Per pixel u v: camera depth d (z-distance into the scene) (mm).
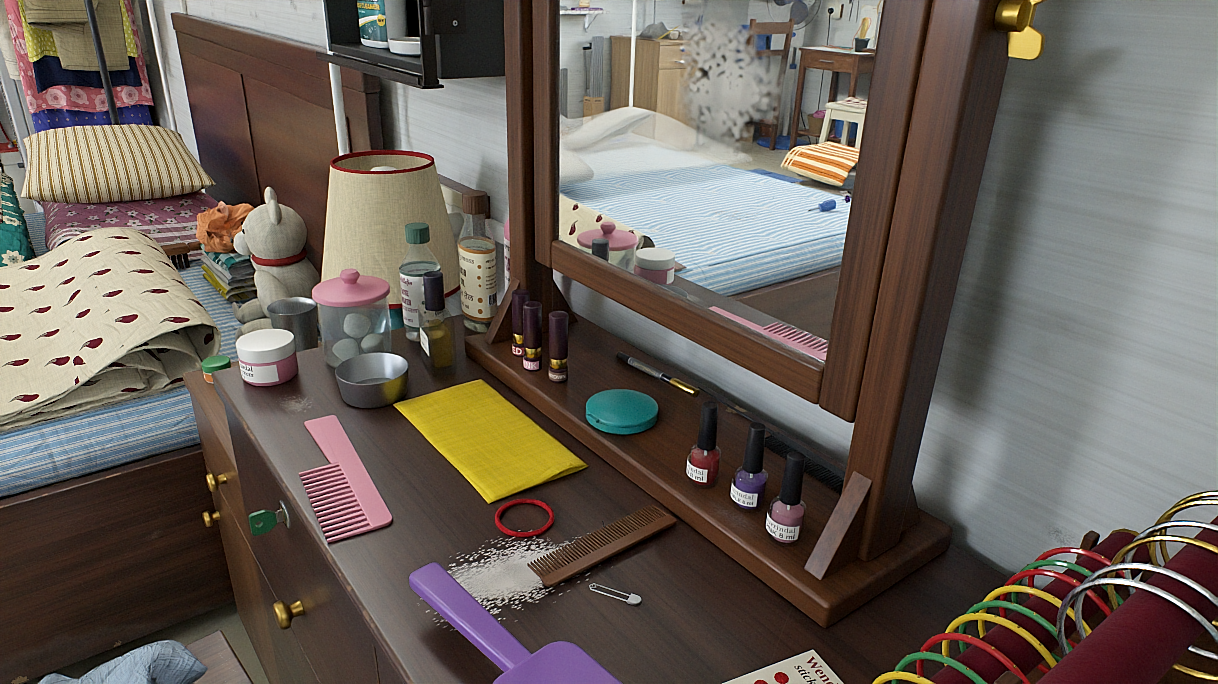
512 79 794
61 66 2728
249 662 1433
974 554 639
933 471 652
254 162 1977
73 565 1298
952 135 442
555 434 759
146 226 1917
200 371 1264
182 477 1355
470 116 1141
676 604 558
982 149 461
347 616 614
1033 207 538
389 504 653
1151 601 306
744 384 810
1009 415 587
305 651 817
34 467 1240
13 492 1249
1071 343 539
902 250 484
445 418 773
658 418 748
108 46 2681
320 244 1689
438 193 1061
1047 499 579
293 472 690
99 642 1371
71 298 1482
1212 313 470
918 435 544
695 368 867
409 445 734
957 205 467
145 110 3101
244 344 821
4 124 3786
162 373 1336
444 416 777
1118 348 516
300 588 753
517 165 825
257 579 1137
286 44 1563
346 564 586
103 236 1682
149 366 1327
